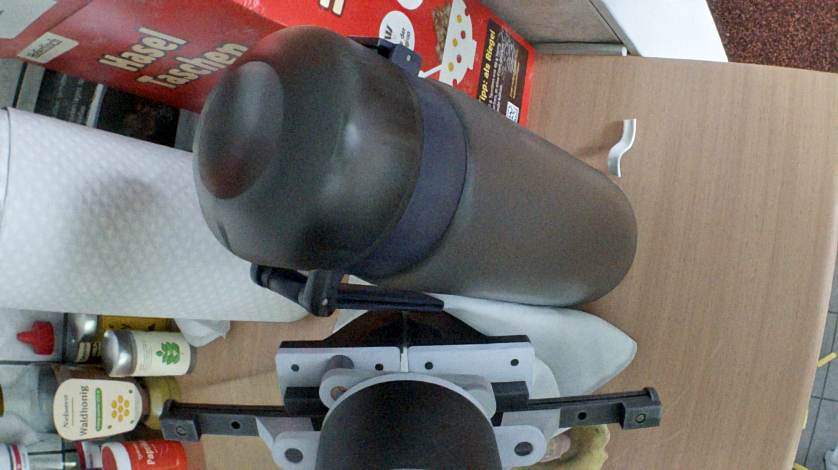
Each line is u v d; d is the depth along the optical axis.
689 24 0.450
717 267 0.307
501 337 0.214
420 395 0.168
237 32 0.205
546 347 0.333
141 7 0.177
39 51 0.221
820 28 1.088
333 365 0.191
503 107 0.341
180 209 0.306
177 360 0.481
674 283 0.317
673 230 0.321
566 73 0.359
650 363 0.319
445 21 0.283
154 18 0.189
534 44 0.369
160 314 0.329
